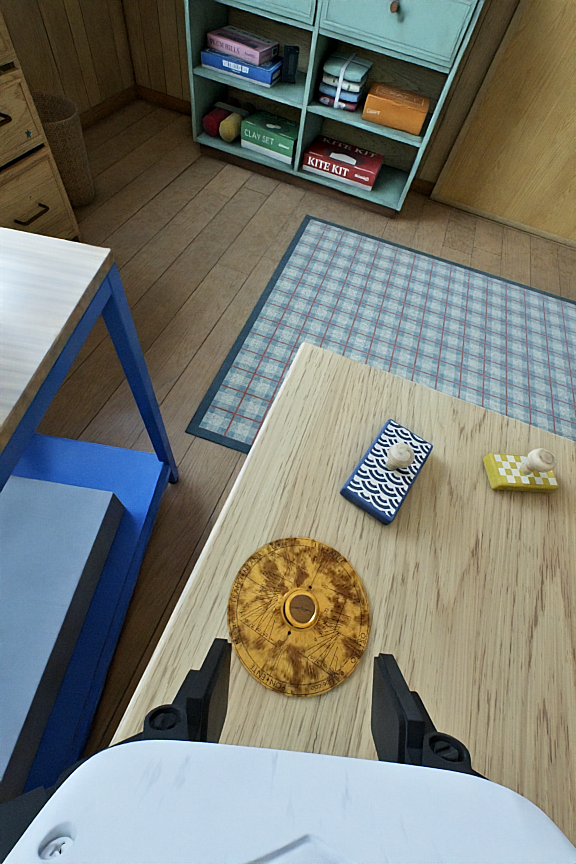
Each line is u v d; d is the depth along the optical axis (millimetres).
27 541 677
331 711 200
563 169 1753
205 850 57
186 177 1820
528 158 1764
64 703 647
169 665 201
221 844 58
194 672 136
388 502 254
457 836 62
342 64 1552
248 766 73
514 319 1602
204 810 64
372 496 255
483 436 310
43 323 363
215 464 1075
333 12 1348
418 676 215
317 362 326
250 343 1322
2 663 584
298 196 1874
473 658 223
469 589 244
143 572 905
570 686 223
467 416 318
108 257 426
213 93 1860
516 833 64
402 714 110
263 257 1587
